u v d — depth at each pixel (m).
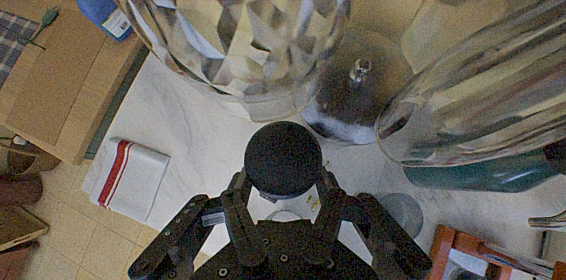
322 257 0.076
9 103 0.428
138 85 0.426
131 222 1.206
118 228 1.200
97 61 0.440
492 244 0.314
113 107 0.465
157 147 0.402
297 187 0.146
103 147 0.404
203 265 0.080
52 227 1.204
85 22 0.460
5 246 0.971
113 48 0.445
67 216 1.216
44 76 0.436
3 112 0.424
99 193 0.380
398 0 0.232
